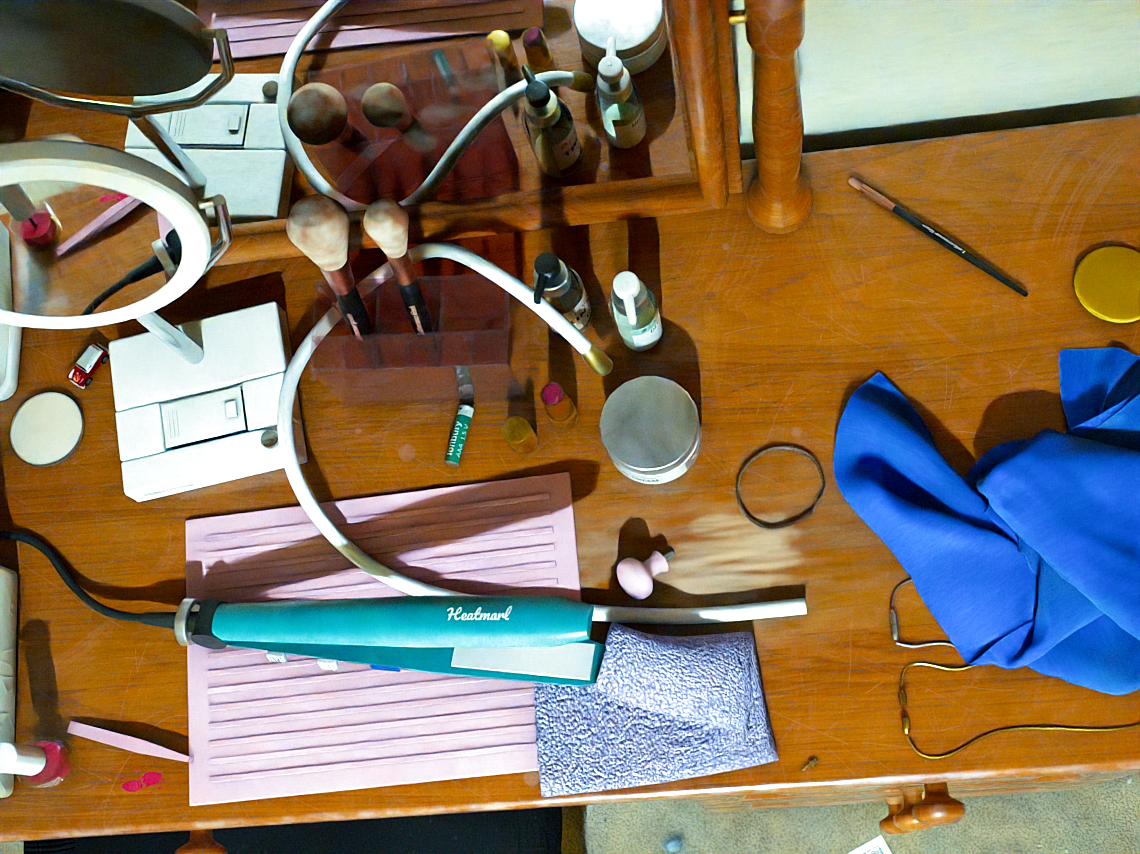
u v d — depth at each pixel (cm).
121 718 103.3
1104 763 93.2
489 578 102.0
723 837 168.1
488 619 92.9
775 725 96.7
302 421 107.6
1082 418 99.2
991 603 94.8
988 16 95.6
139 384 107.7
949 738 94.9
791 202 103.9
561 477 103.3
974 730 94.8
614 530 102.0
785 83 88.0
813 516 100.2
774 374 103.4
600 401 104.7
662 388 99.9
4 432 110.9
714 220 107.3
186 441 105.9
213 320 108.3
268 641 99.5
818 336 103.7
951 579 96.0
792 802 148.7
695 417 99.0
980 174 105.3
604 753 96.2
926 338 102.5
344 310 100.8
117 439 109.4
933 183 105.7
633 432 99.4
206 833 107.8
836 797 139.9
